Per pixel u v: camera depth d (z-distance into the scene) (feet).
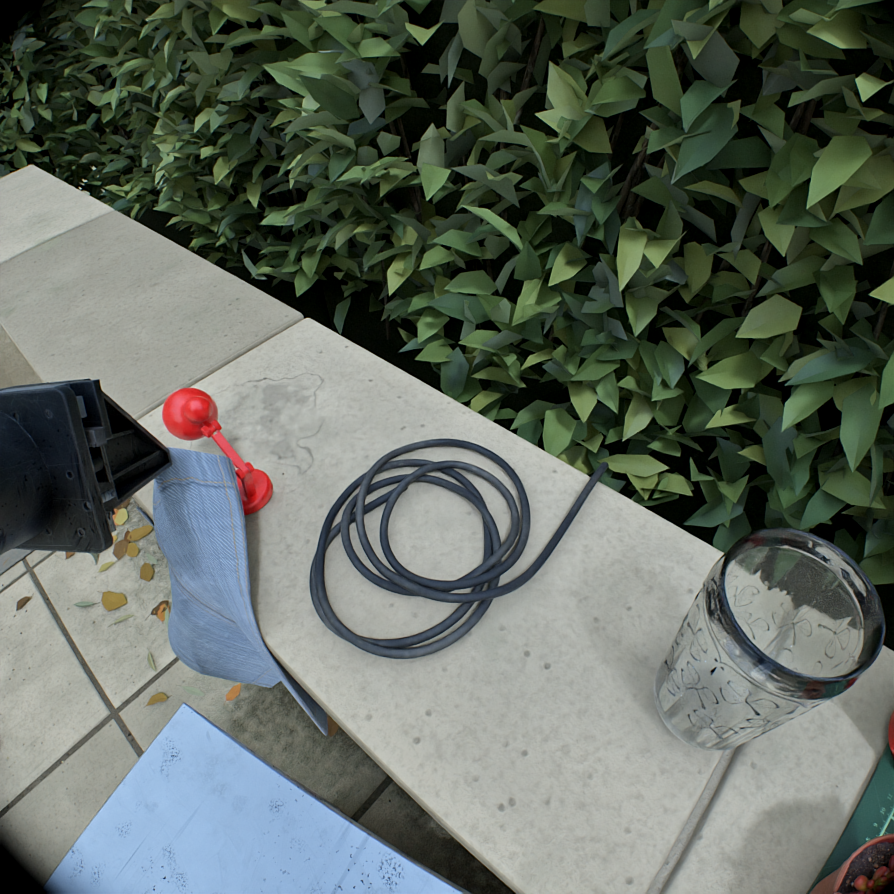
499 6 1.480
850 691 1.005
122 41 2.811
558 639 1.120
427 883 1.016
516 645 1.113
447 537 1.299
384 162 1.928
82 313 2.053
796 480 1.647
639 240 1.531
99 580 3.219
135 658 2.873
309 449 1.509
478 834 0.878
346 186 2.163
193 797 1.124
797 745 0.945
